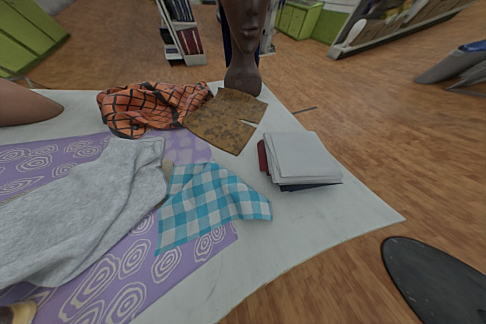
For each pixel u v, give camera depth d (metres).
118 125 0.312
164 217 0.208
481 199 1.034
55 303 0.178
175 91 0.387
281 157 0.228
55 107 0.362
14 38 2.004
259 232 0.203
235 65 0.370
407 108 1.611
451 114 1.519
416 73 2.036
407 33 2.774
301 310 0.684
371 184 1.059
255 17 0.247
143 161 0.257
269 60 2.680
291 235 0.202
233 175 0.244
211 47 3.094
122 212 0.214
